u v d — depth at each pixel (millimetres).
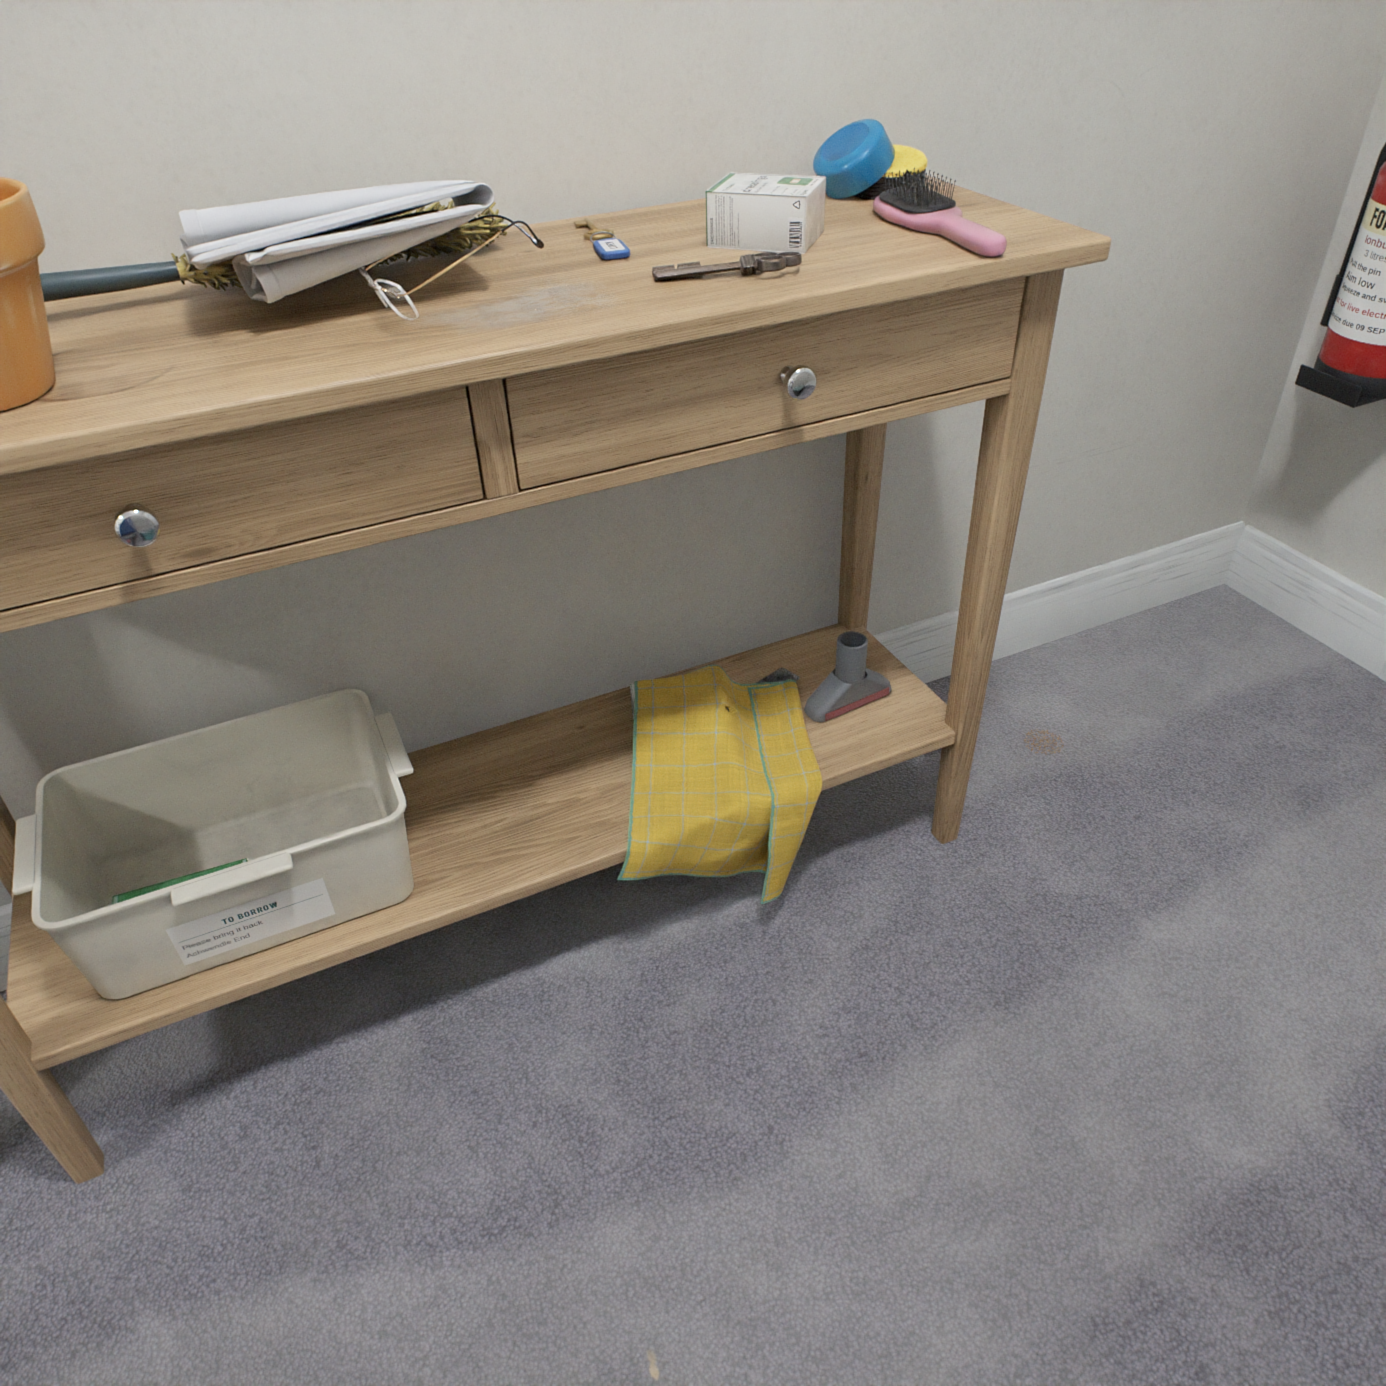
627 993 1303
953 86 1233
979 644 1274
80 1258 1071
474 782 1316
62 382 786
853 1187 1104
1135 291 1521
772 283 918
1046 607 1798
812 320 937
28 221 704
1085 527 1752
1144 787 1560
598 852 1217
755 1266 1045
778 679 1462
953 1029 1249
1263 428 1808
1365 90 1499
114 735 1229
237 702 1272
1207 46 1350
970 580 1237
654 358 893
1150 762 1602
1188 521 1859
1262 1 1348
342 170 1016
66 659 1158
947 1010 1270
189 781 1219
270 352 822
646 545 1400
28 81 883
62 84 894
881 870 1448
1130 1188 1095
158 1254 1072
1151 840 1476
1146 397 1647
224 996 1084
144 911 1016
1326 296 1663
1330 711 1682
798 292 897
